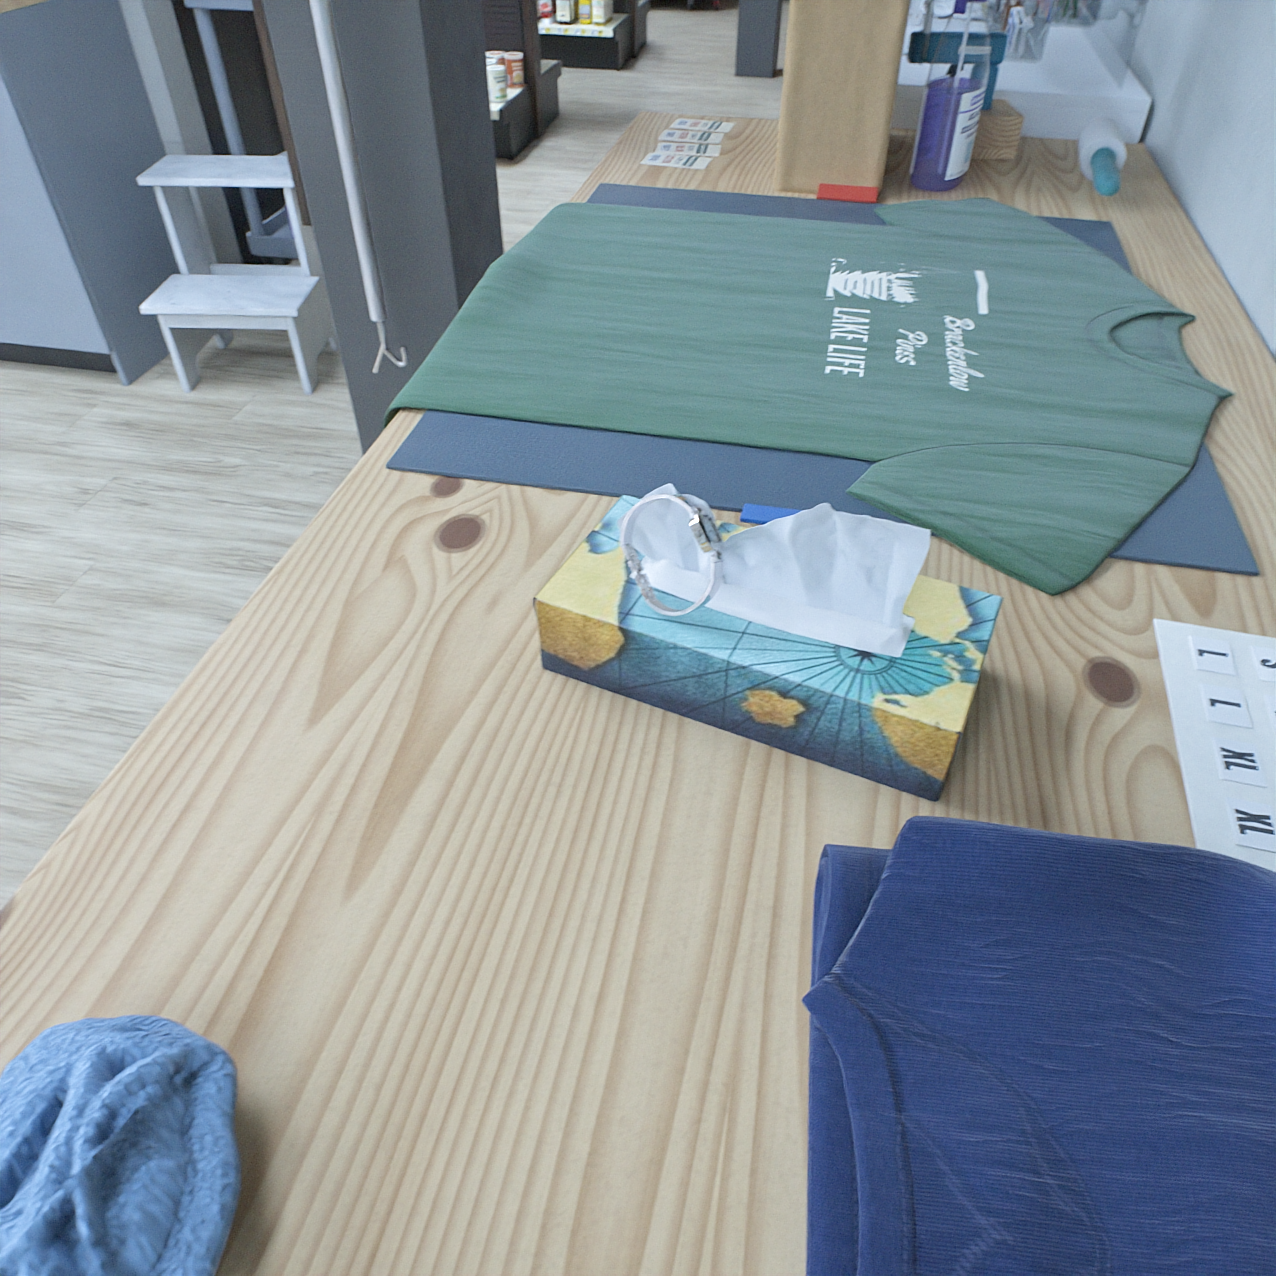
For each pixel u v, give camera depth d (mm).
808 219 1091
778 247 1014
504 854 459
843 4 1034
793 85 1094
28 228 2336
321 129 1259
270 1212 345
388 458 719
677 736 516
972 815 478
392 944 424
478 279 1444
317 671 550
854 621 502
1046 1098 364
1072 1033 379
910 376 802
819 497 677
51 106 2238
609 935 428
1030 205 1143
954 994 392
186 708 528
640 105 4805
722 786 491
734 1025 398
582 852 460
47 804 1571
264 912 435
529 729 519
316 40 1188
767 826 472
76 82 2299
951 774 497
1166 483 688
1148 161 1276
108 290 2497
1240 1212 329
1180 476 696
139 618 1913
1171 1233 328
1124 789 491
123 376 2602
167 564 2041
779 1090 378
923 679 474
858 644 493
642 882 448
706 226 1059
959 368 814
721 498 675
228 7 2475
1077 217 1114
